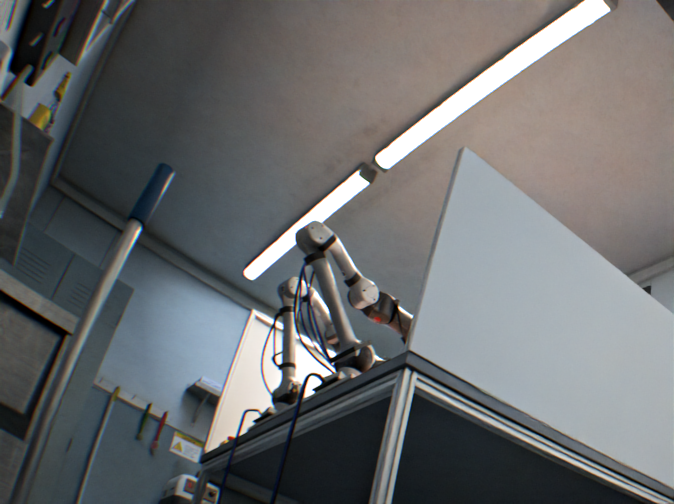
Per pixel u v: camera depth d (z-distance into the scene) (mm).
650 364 2142
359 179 3253
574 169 3291
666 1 2305
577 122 3045
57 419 2489
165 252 3777
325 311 2126
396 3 2519
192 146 3131
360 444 1771
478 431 1646
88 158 3157
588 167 3278
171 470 3423
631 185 3372
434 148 3184
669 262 3751
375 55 2728
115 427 3201
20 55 1197
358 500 2216
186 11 2458
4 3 923
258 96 2884
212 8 2463
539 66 2791
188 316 3832
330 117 3010
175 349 3690
